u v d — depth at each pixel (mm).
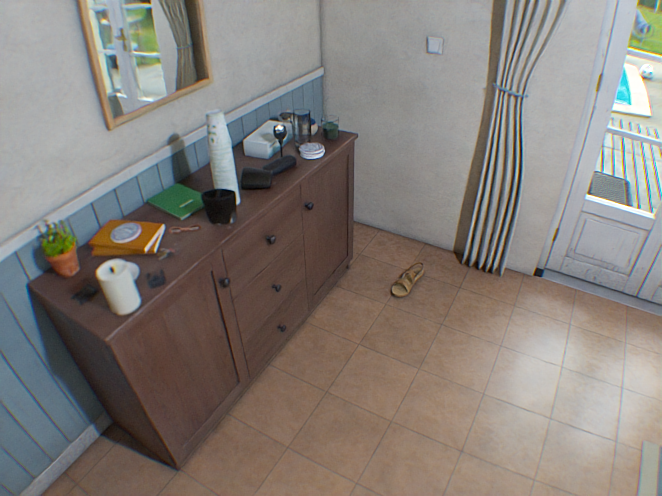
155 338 1253
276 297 1816
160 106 1520
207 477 1547
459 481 1516
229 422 1740
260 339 1799
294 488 1518
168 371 1345
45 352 1354
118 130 1395
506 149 2053
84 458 1577
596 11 1562
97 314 1129
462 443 1641
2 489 1272
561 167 2005
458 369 1929
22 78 1047
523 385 1840
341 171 2023
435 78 2094
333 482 1536
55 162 1224
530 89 1889
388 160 2491
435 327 2133
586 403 1739
